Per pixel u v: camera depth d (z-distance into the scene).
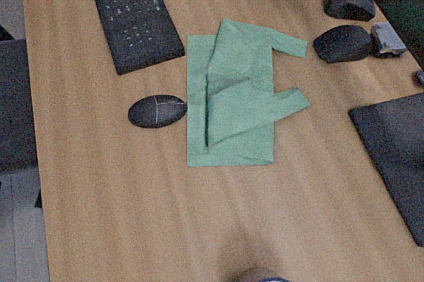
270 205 0.389
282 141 0.431
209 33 0.521
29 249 1.021
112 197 0.390
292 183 0.403
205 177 0.405
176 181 0.401
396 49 0.476
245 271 0.345
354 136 0.436
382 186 0.403
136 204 0.387
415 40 0.355
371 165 0.416
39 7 0.542
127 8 0.520
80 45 0.504
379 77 0.484
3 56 0.788
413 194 0.387
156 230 0.373
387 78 0.484
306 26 0.532
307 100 0.462
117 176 0.403
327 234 0.374
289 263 0.359
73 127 0.435
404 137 0.424
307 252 0.364
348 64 0.495
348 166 0.415
